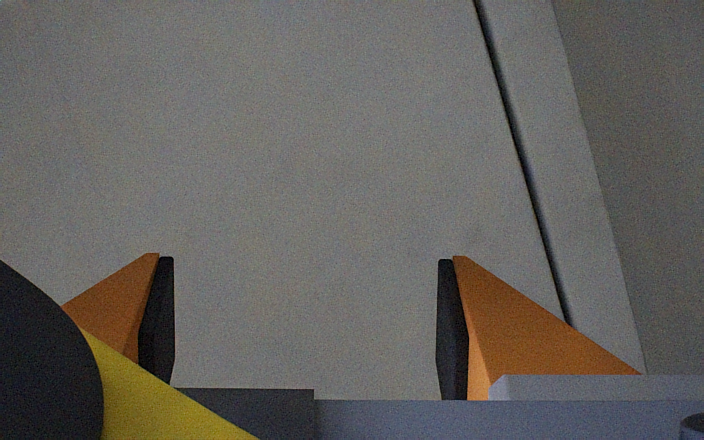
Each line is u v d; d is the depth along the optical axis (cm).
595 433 16.7
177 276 35.6
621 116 47.2
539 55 39.0
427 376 40.0
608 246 41.8
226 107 35.1
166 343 24.8
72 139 33.4
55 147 33.3
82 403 7.4
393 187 37.9
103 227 34.3
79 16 32.8
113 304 23.2
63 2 32.5
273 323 37.2
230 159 35.5
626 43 46.5
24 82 32.6
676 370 51.3
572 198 40.8
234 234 36.0
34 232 33.6
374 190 37.6
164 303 24.4
